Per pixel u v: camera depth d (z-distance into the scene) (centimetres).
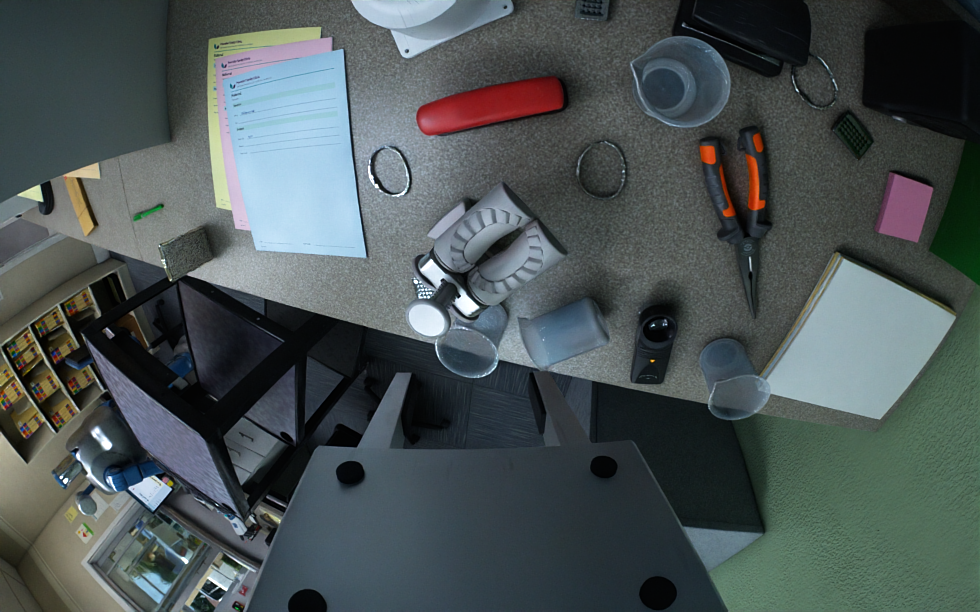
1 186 18.6
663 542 5.6
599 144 34.8
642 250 40.1
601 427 92.7
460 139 38.1
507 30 31.0
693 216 36.7
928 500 27.8
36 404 151.4
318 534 5.6
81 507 104.3
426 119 32.2
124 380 70.0
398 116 38.0
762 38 20.8
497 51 32.4
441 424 199.9
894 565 28.3
